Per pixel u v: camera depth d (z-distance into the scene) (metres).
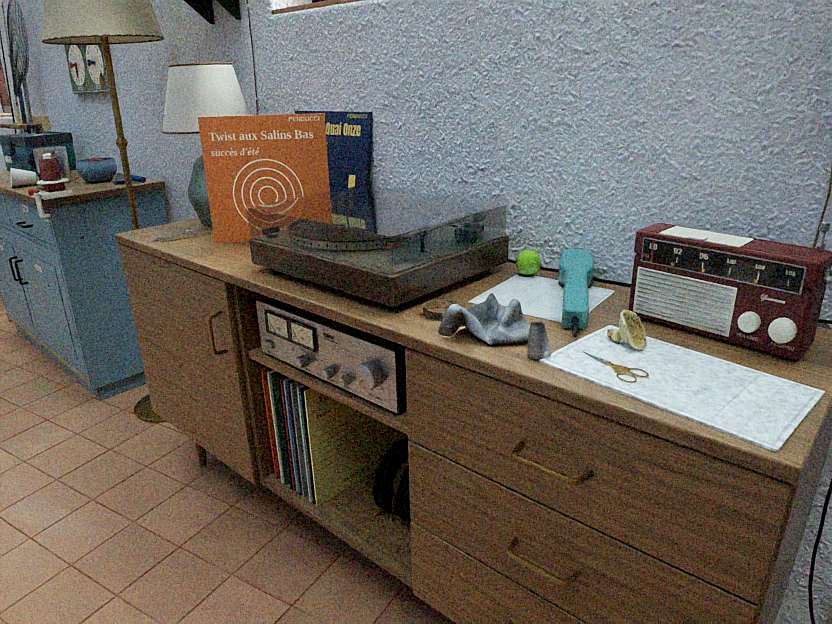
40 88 3.040
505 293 1.134
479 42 1.245
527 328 0.926
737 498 0.672
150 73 2.207
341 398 1.198
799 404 0.724
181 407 1.712
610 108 1.101
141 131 2.387
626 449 0.755
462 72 1.295
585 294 1.005
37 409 2.311
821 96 0.875
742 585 0.697
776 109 0.921
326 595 1.448
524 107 1.220
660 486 0.736
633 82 1.059
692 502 0.712
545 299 1.098
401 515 1.317
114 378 2.384
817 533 1.062
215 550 1.594
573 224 1.223
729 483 0.674
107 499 1.796
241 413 1.459
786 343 0.836
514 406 0.861
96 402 2.359
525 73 1.196
